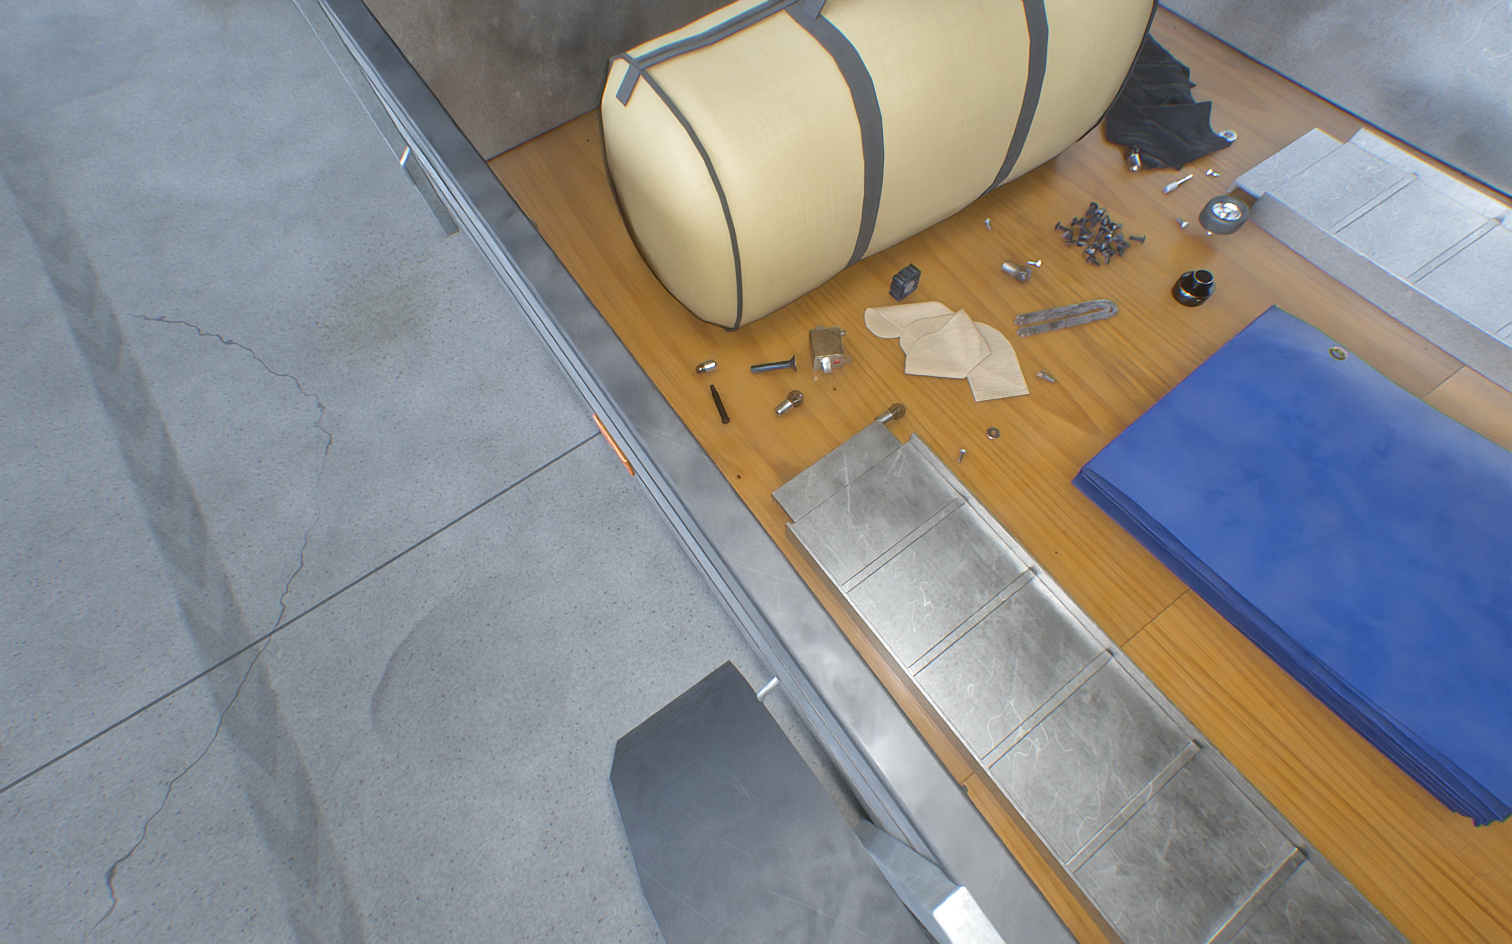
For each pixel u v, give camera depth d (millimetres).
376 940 1104
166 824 1197
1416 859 646
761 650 633
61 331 1696
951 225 998
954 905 327
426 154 732
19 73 2139
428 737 1236
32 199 1901
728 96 674
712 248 730
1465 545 709
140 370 1635
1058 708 686
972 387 877
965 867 333
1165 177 1023
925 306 923
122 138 2003
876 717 364
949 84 731
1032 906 325
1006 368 887
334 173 1912
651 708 1241
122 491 1492
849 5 708
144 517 1462
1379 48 995
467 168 555
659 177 696
